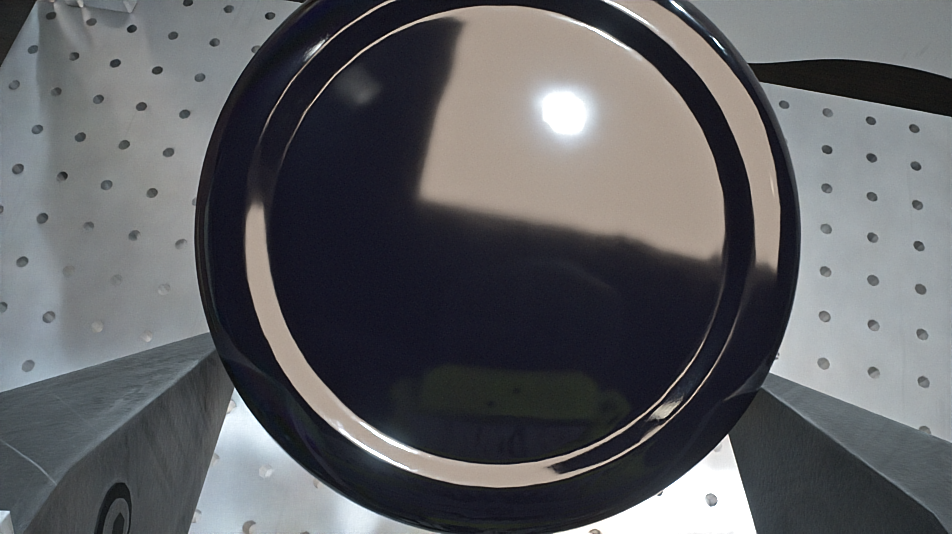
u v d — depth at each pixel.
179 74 0.460
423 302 0.094
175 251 0.415
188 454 0.095
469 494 0.093
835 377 0.401
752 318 0.093
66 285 0.405
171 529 0.090
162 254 0.414
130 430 0.076
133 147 0.439
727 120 0.094
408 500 0.093
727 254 0.094
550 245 0.094
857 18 0.448
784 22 0.446
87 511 0.067
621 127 0.094
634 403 0.094
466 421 0.093
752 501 0.107
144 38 0.470
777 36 0.457
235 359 0.093
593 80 0.094
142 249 0.415
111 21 0.474
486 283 0.094
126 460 0.075
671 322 0.094
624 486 0.093
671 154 0.094
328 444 0.093
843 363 0.404
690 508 0.372
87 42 0.467
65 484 0.063
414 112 0.094
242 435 0.378
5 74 0.456
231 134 0.093
